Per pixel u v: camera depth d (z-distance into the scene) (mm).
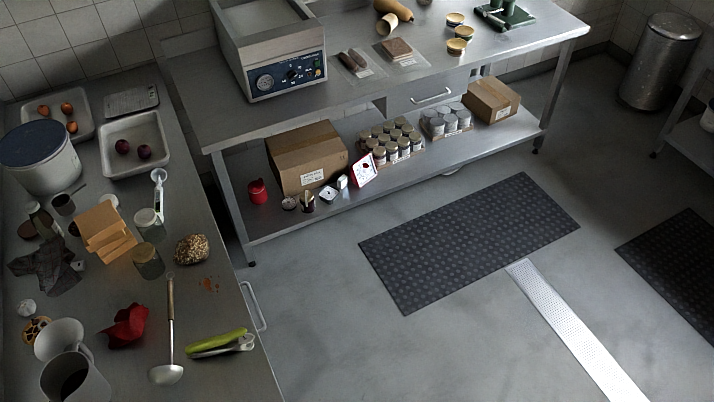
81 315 1369
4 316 1368
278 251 2561
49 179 1629
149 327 1342
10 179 1737
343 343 2217
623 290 2361
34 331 1314
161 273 1459
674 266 2437
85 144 1852
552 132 3132
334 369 2137
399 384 2087
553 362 2133
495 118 2858
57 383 1152
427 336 2231
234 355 1285
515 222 2648
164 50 2200
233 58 1940
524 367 2122
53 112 1986
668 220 2633
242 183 2611
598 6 3353
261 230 2400
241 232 2281
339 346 2208
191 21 2188
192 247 1472
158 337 1322
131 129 1898
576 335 2212
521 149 3032
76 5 1927
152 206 1636
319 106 1970
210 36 2254
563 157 2979
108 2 1976
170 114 1959
